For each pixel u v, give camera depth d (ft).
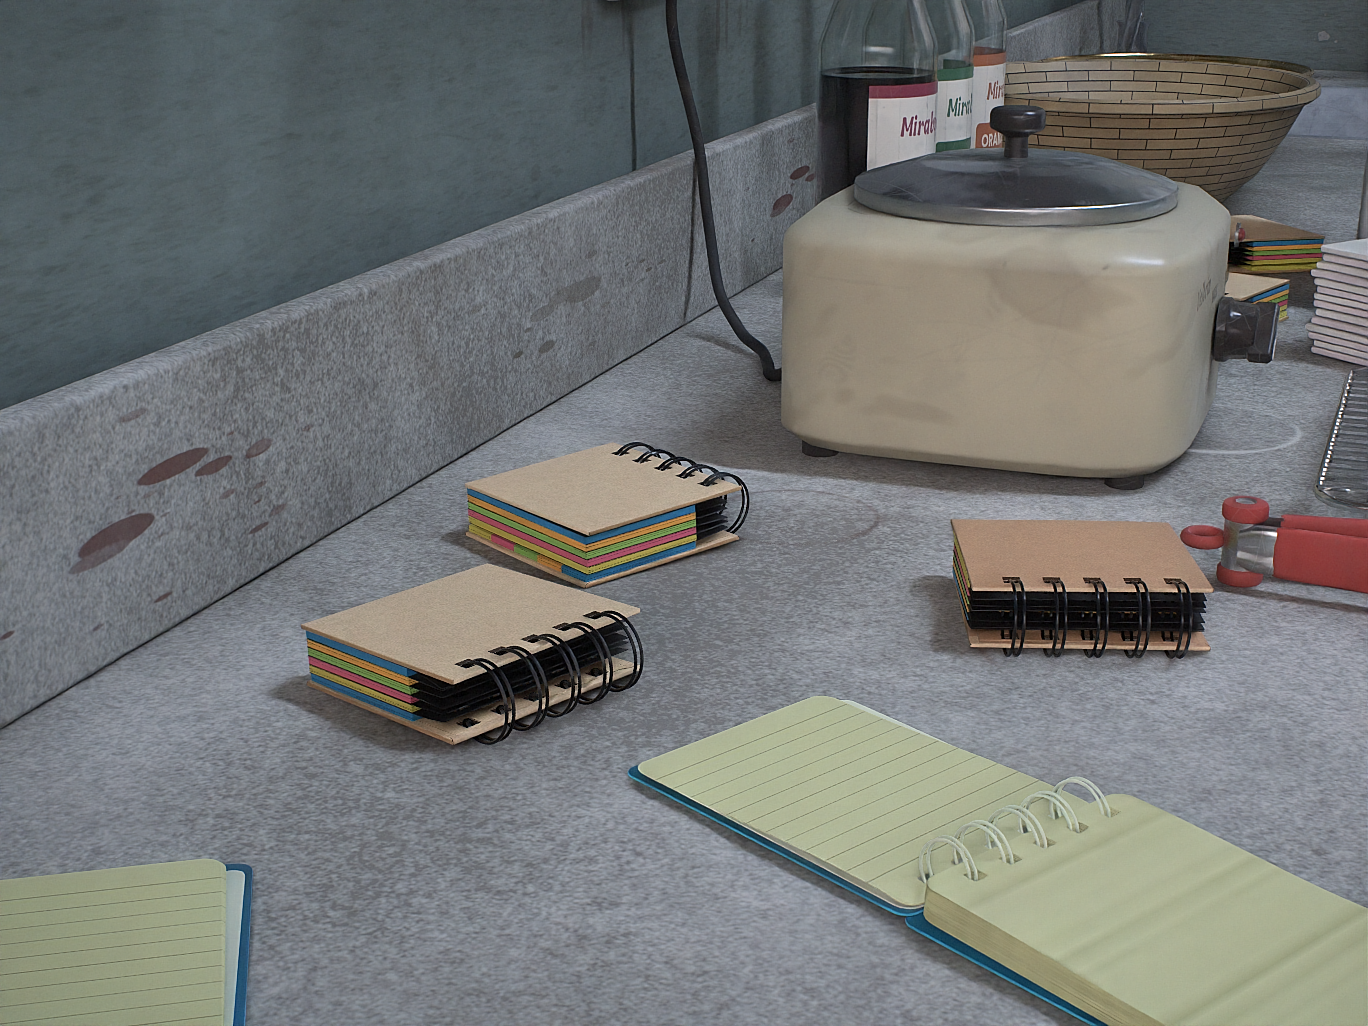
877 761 1.822
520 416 2.947
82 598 2.023
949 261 2.584
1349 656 2.098
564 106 3.247
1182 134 4.318
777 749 1.851
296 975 1.512
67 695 2.014
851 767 1.811
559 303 3.032
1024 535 2.248
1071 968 1.453
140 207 2.232
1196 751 1.880
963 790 1.760
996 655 2.104
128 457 2.068
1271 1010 1.406
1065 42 6.534
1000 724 1.939
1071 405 2.585
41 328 2.097
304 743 1.904
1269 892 1.560
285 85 2.478
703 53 3.802
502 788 1.811
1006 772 1.794
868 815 1.716
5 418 1.905
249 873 1.657
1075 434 2.596
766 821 1.709
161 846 1.708
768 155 3.866
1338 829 1.730
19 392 2.076
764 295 3.797
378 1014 1.461
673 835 1.724
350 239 2.666
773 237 3.951
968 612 2.163
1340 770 1.840
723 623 2.194
